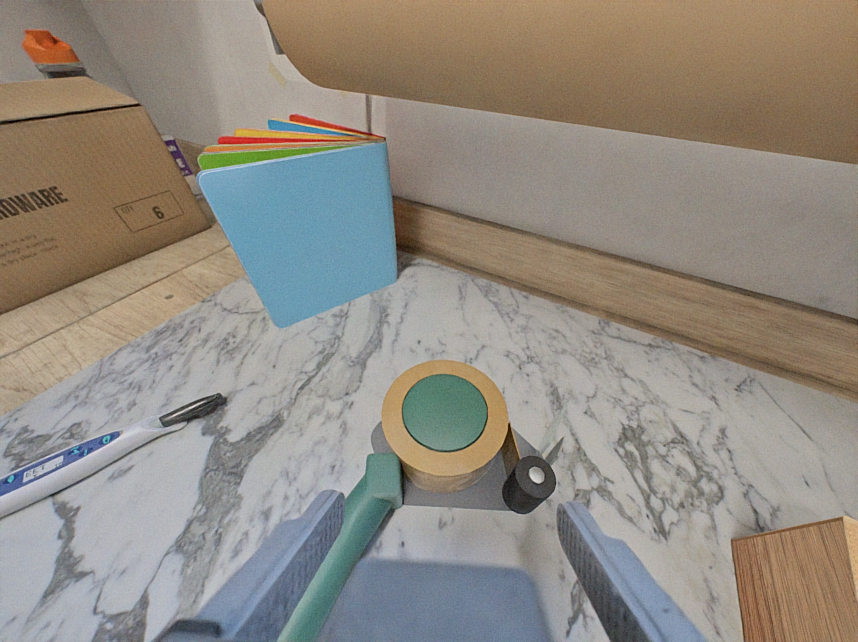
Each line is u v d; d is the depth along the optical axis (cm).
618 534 24.2
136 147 43.6
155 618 20.1
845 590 16.2
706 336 38.9
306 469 26.9
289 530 10.8
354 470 27.0
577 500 25.9
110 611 20.2
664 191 32.8
